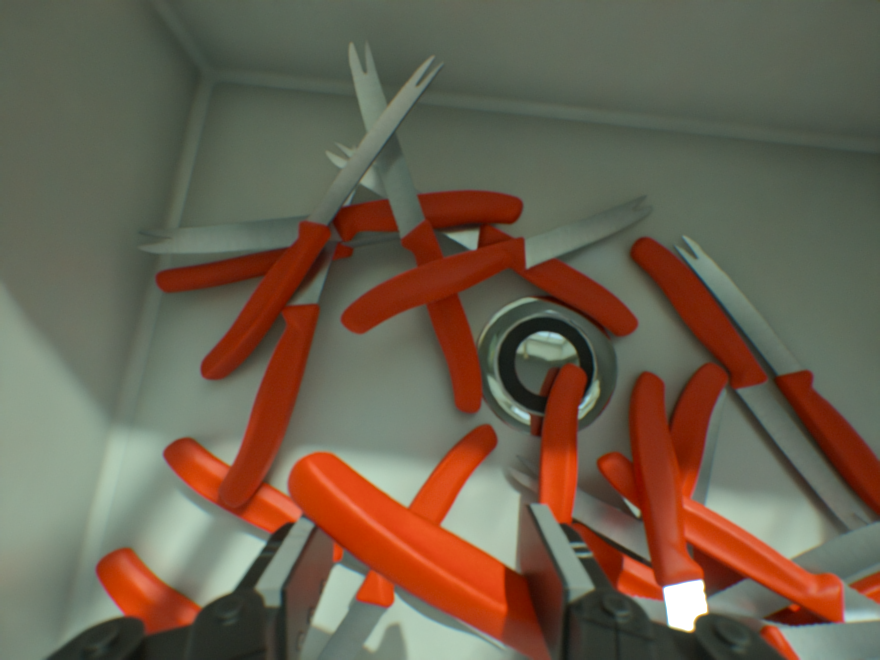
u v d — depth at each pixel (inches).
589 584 3.23
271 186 10.14
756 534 8.93
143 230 8.36
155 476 8.82
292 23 9.07
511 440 9.16
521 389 9.36
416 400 9.27
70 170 7.30
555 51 9.09
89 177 7.68
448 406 9.26
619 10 8.07
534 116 10.71
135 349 9.17
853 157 10.74
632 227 10.20
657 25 8.28
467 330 8.70
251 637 2.60
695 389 8.92
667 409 9.38
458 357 8.71
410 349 9.48
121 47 8.08
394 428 9.14
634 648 2.59
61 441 7.66
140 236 9.05
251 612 2.81
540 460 8.45
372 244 9.76
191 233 8.46
